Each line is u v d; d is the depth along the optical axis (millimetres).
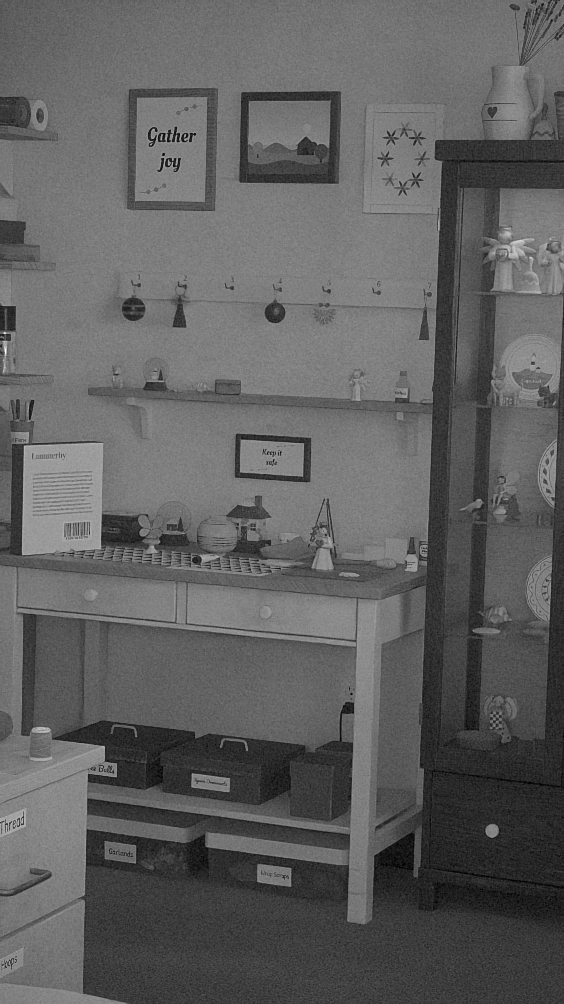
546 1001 4366
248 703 5483
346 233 5277
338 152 5259
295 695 5428
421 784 5220
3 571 5149
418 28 5163
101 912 4880
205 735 5392
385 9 5192
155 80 5451
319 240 5307
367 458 5301
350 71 5240
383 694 5332
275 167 5324
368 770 4810
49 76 5571
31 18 5579
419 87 5173
